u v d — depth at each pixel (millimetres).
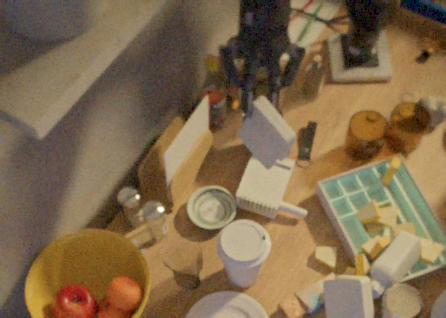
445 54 1285
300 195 1158
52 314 1021
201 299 1060
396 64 1276
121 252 1038
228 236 981
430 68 1271
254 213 1144
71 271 1058
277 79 875
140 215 1102
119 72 942
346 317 1012
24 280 1010
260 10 800
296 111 1234
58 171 935
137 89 1014
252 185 1123
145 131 1113
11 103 520
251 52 845
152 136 1147
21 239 941
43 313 994
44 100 521
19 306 1039
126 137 1063
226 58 837
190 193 1163
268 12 800
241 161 1190
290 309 1039
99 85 913
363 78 1248
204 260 1108
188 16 1037
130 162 1123
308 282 1088
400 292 974
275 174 1135
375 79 1252
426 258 1051
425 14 1845
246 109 888
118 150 1062
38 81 529
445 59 1279
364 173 1149
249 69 852
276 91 888
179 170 1082
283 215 1141
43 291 1016
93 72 542
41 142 861
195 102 1235
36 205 930
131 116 1042
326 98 1245
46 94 523
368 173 1155
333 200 1116
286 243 1119
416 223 1105
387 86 1254
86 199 1052
